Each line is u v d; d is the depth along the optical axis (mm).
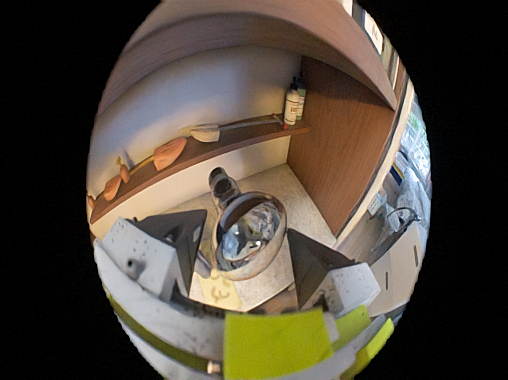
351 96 257
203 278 338
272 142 552
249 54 304
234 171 544
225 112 386
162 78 221
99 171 175
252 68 337
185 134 356
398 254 600
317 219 489
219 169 156
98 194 194
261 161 585
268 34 52
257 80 368
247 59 312
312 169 500
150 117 257
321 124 398
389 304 476
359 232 1403
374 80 55
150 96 225
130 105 191
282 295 1043
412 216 579
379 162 249
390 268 663
